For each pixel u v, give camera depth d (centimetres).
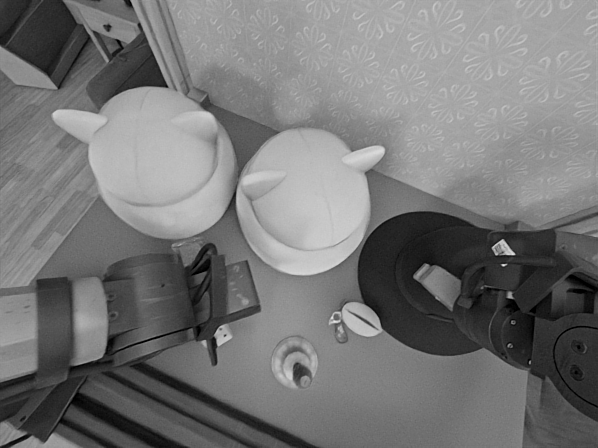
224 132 47.5
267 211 35.8
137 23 117.7
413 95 40.2
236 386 41.7
